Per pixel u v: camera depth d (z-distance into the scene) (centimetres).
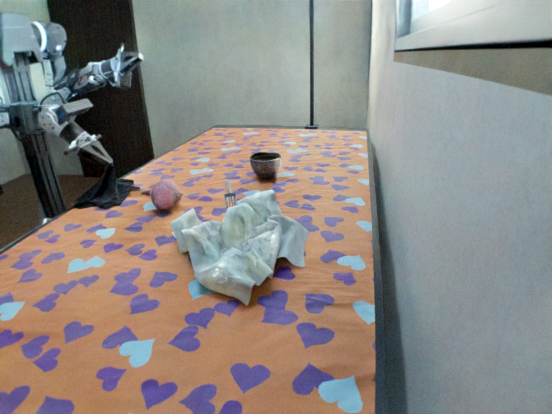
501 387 18.3
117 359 38.2
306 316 44.7
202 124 269.5
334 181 90.1
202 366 37.5
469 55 28.6
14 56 86.1
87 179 312.9
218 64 244.2
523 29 18.7
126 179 95.4
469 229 27.8
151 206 79.7
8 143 320.5
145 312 46.1
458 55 31.9
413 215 53.5
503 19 21.5
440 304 34.1
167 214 75.3
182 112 268.8
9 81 88.3
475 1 34.7
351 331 41.7
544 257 15.7
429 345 36.1
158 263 57.5
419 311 43.1
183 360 38.3
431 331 36.1
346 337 40.8
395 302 62.8
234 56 238.7
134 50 249.1
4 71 86.9
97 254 60.5
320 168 100.2
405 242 58.8
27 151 99.5
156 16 237.2
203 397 33.7
